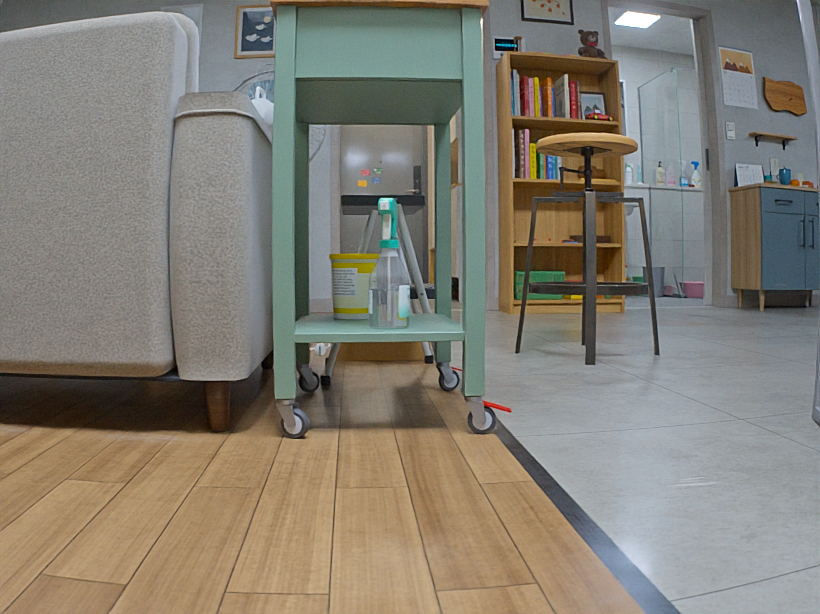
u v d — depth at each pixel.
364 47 1.079
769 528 0.633
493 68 3.963
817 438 0.958
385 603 0.541
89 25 1.022
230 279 1.064
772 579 0.514
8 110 1.014
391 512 0.765
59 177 1.030
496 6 3.944
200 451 1.004
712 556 0.587
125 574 0.564
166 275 1.077
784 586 0.496
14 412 1.184
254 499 0.800
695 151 5.963
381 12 1.078
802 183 3.832
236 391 1.501
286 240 1.076
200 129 1.055
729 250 4.143
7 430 1.044
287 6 1.056
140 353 1.056
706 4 4.050
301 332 1.108
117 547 0.623
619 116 3.713
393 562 0.626
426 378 1.686
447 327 1.187
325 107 1.301
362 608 0.531
